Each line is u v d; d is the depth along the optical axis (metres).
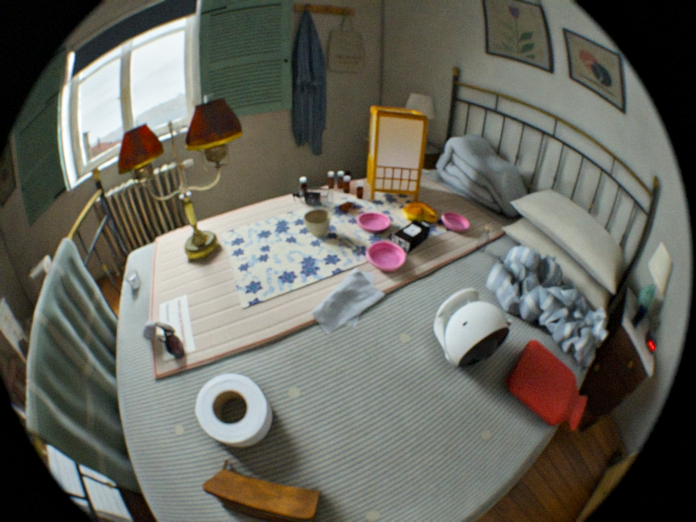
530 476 0.560
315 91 1.557
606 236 0.570
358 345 0.609
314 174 2.133
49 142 0.529
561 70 0.530
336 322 0.656
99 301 0.535
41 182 0.626
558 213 0.698
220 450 0.390
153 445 0.352
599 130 0.521
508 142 1.132
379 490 0.346
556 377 0.425
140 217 1.447
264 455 0.398
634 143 0.289
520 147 1.072
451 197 1.211
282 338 0.621
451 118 1.391
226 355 0.568
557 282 0.637
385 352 0.594
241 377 0.480
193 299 0.698
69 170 0.895
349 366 0.567
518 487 0.538
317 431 0.448
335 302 0.688
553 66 0.563
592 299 0.584
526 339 0.588
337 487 0.352
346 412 0.481
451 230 0.982
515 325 0.629
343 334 0.632
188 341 0.587
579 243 0.601
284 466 0.383
